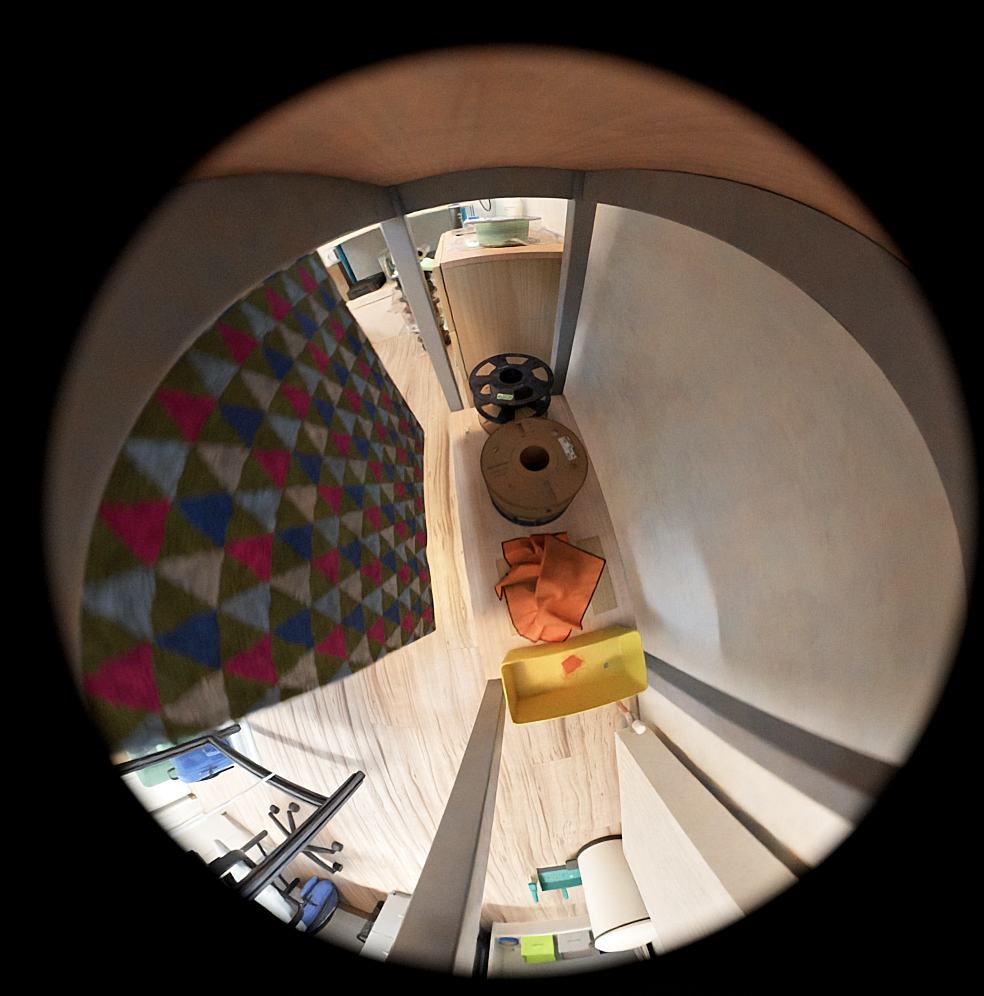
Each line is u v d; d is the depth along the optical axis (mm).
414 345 1104
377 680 576
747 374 142
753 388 142
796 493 120
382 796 395
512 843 319
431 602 346
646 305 243
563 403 586
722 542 232
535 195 145
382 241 755
